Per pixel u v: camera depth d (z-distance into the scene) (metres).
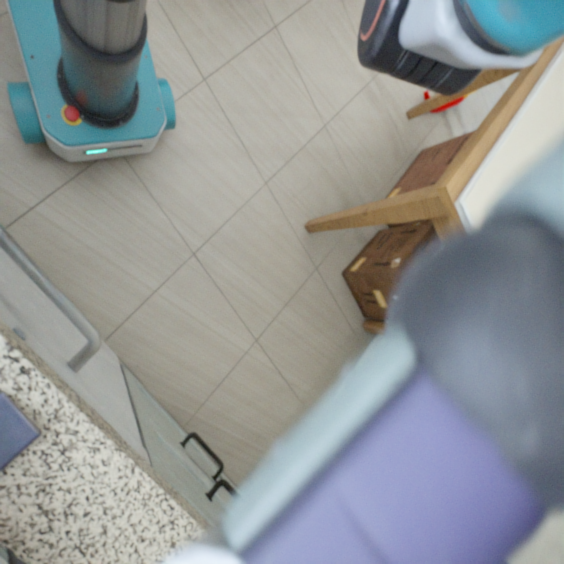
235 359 1.368
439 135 1.957
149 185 1.189
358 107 1.651
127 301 1.164
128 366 1.171
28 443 0.290
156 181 1.200
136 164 1.166
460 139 1.657
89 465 0.322
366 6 0.283
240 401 1.384
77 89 0.799
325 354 1.594
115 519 0.334
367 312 1.650
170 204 1.226
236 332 1.368
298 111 1.483
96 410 0.425
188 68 1.245
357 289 1.595
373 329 1.635
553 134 1.043
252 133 1.378
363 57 0.280
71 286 1.082
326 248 1.579
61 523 0.312
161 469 0.511
